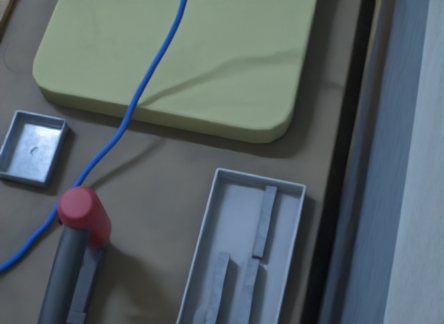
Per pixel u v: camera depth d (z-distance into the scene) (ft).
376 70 4.336
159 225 3.073
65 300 2.578
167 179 3.155
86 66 3.232
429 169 1.515
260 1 3.362
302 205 3.039
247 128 3.108
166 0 3.369
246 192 3.118
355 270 2.930
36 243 3.044
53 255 3.023
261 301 2.930
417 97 1.979
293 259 3.008
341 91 3.320
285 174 3.160
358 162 4.355
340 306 3.360
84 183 3.151
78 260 2.622
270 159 3.189
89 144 3.226
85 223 2.615
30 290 2.963
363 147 4.139
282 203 3.096
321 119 3.264
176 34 3.293
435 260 1.238
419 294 1.325
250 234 3.043
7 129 3.260
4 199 3.125
